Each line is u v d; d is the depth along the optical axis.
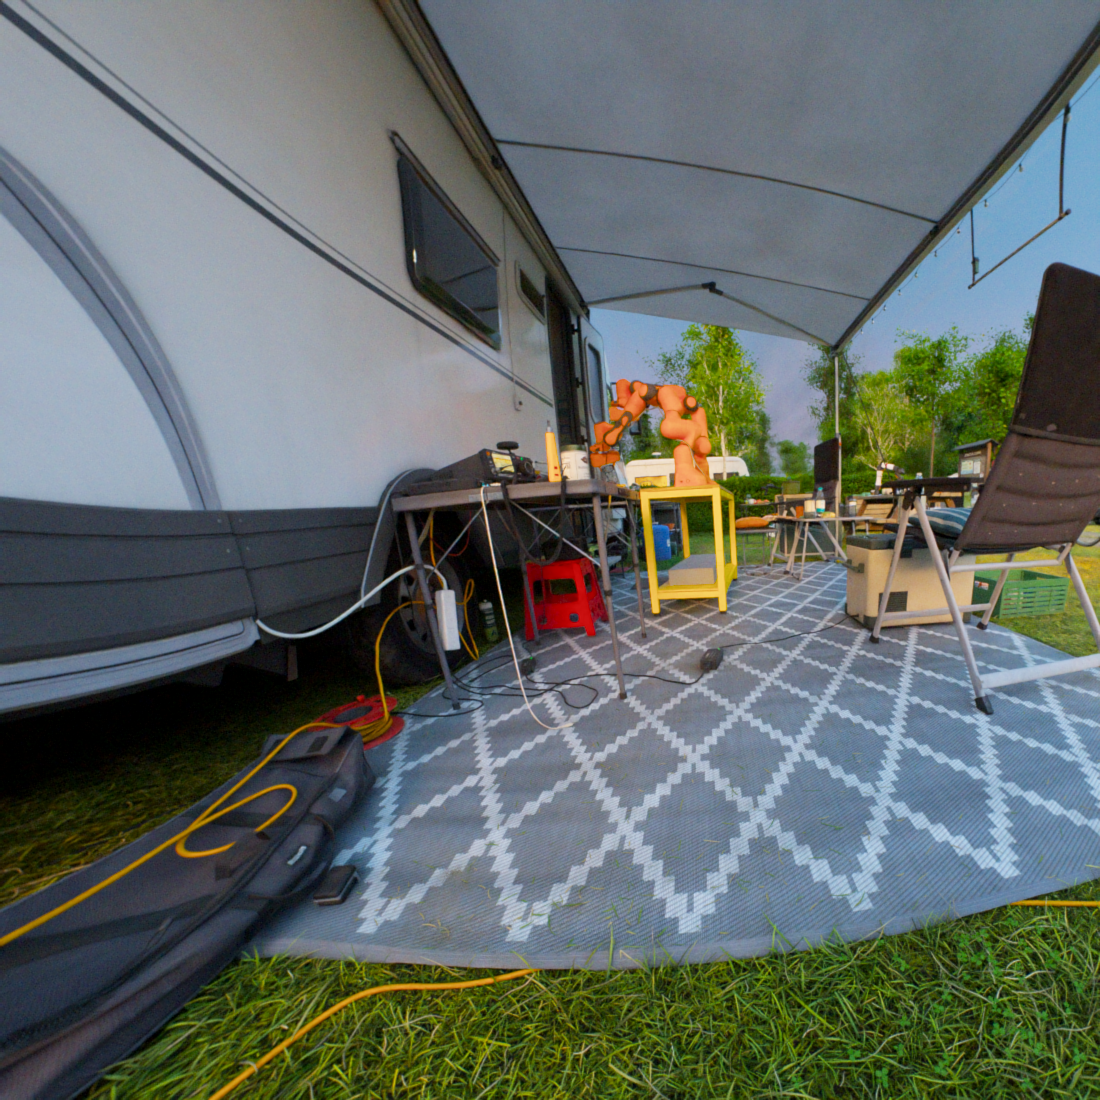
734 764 0.931
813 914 0.553
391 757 0.966
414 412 1.284
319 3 0.861
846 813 0.757
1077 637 1.630
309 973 0.421
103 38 0.567
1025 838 0.650
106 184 0.532
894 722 1.077
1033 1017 0.381
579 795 0.833
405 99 1.076
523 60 1.163
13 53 0.507
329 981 0.412
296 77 0.783
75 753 0.915
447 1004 0.414
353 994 0.405
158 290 0.555
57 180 0.502
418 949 0.472
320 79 0.831
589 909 0.568
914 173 1.521
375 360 1.068
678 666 1.552
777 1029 0.409
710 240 2.258
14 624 0.417
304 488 0.848
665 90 1.241
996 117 1.180
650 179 1.754
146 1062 0.345
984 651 1.554
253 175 0.686
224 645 0.637
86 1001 0.332
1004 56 1.010
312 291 0.811
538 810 0.786
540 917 0.552
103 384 0.493
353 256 0.924
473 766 0.933
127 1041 0.348
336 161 0.852
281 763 0.693
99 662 0.469
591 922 0.547
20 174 0.480
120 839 0.628
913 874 0.611
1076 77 0.988
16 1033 0.311
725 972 0.481
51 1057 0.323
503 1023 0.395
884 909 0.550
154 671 0.521
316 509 0.878
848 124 1.319
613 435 2.380
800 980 0.462
